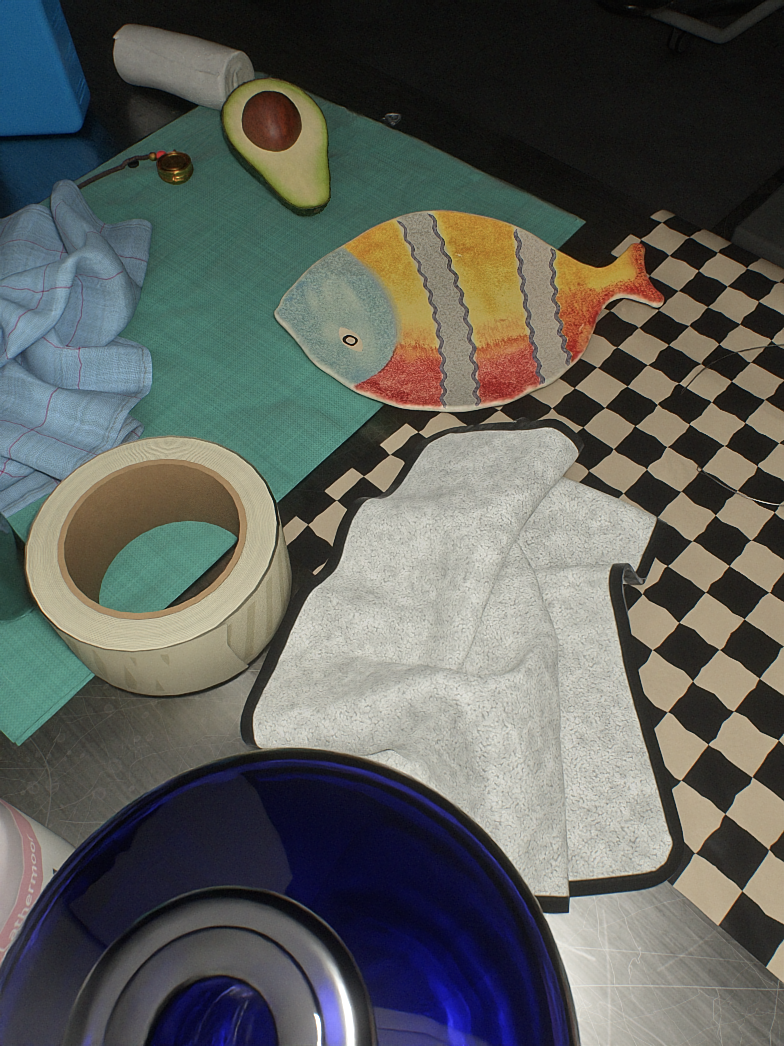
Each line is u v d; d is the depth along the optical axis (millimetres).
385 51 2391
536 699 344
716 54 2332
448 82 2296
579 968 324
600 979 322
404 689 340
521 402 478
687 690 382
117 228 554
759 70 2283
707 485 443
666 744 369
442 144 614
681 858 341
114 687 392
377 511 416
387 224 537
